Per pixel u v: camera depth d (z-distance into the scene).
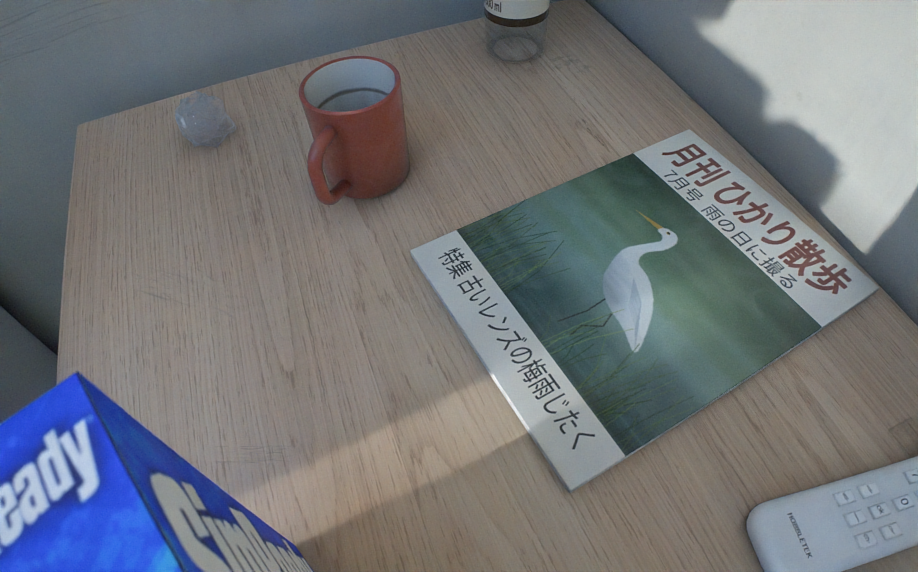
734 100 0.502
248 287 0.426
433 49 0.612
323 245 0.449
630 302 0.398
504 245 0.433
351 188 0.463
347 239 0.452
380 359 0.386
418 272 0.429
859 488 0.303
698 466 0.335
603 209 0.452
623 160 0.486
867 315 0.393
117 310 0.418
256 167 0.507
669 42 0.560
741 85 0.487
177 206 0.482
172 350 0.395
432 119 0.538
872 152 0.385
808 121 0.431
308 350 0.392
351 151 0.430
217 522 0.177
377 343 0.394
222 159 0.516
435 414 0.361
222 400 0.371
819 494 0.305
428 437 0.352
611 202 0.456
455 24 0.643
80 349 0.398
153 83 0.604
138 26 0.553
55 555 0.117
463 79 0.576
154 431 0.359
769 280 0.406
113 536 0.120
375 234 0.454
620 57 0.593
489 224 0.446
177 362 0.389
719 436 0.345
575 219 0.447
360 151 0.431
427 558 0.310
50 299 0.767
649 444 0.344
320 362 0.386
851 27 0.367
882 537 0.288
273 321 0.407
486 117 0.537
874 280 0.412
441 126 0.532
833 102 0.403
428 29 0.683
